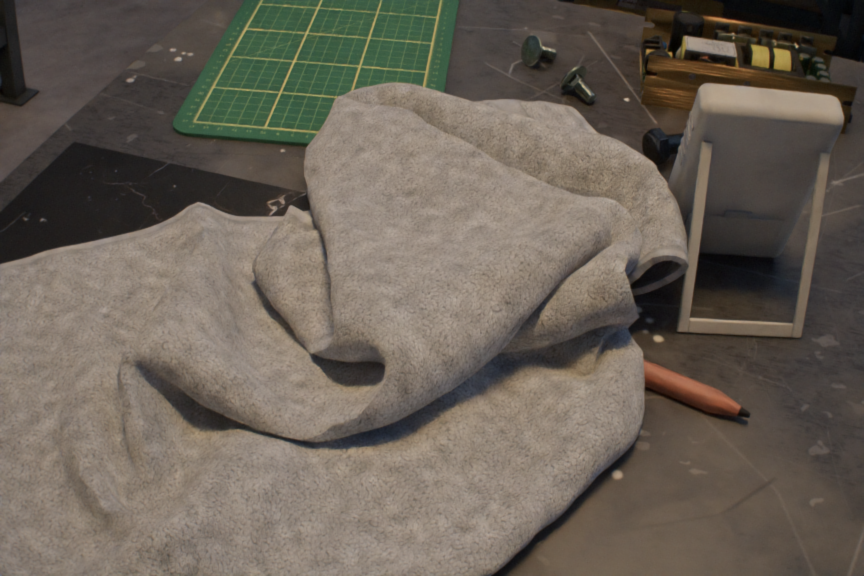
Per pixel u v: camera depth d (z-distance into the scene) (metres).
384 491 0.445
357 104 0.669
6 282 0.547
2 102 2.149
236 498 0.418
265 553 0.408
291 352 0.516
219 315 0.506
